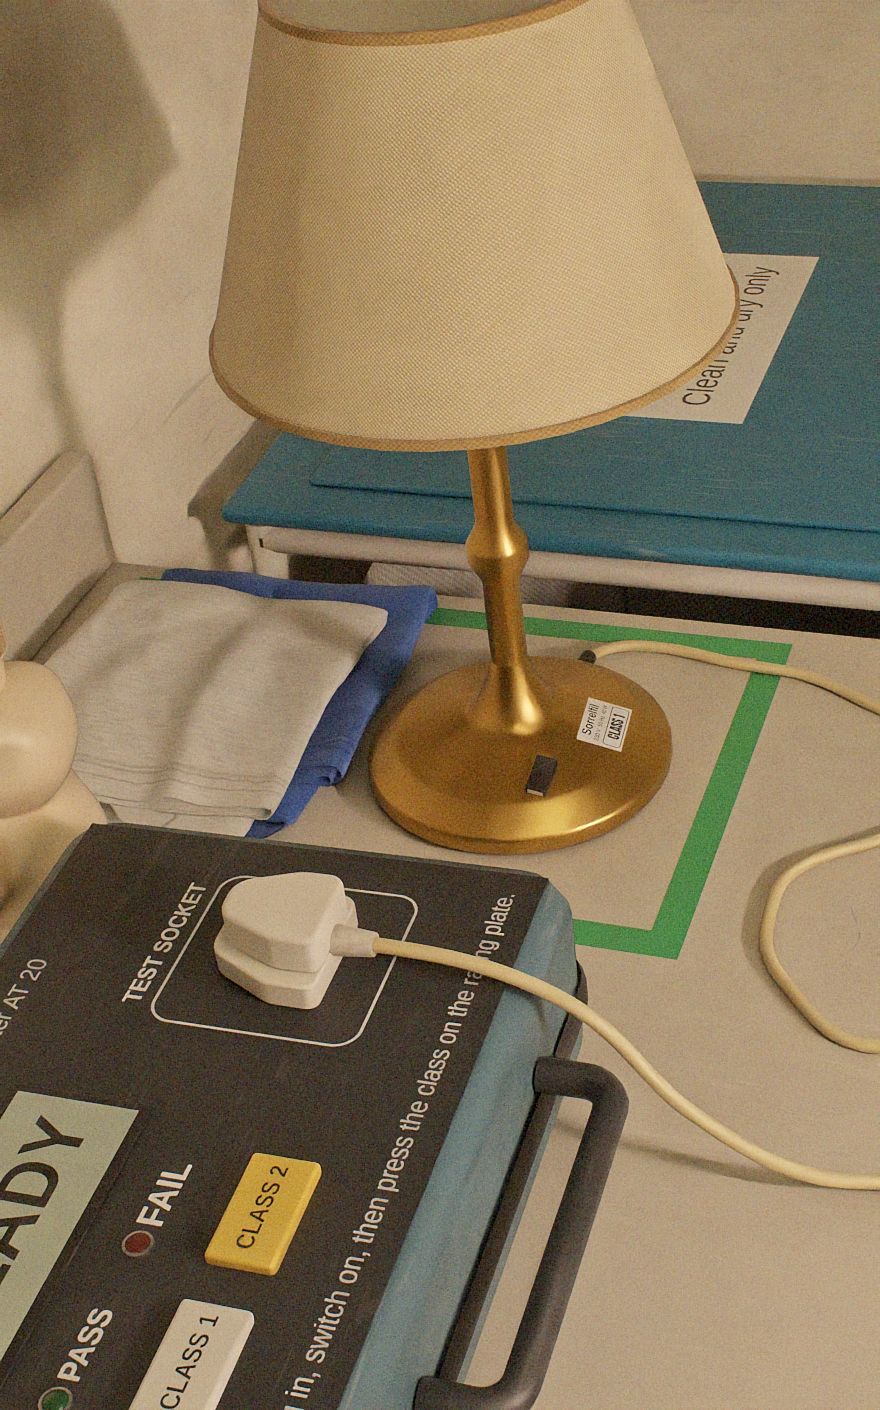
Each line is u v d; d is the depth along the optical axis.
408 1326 0.644
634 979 0.876
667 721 0.997
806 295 1.423
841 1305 0.734
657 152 0.790
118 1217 0.681
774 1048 0.836
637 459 1.268
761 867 0.925
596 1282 0.753
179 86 1.249
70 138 1.140
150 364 1.254
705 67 1.645
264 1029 0.744
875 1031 0.838
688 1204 0.777
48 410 1.150
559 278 0.768
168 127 1.242
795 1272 0.747
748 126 1.661
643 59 0.791
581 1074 0.751
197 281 1.299
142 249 1.229
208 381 1.328
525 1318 0.670
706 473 1.246
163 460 1.283
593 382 0.783
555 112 0.752
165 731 1.023
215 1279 0.656
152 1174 0.694
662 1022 0.854
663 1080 0.750
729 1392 0.710
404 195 0.755
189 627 1.090
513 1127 0.737
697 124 1.674
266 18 0.773
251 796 0.980
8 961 0.788
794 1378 0.712
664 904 0.911
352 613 1.083
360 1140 0.697
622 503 1.228
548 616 1.103
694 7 1.620
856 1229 0.760
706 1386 0.713
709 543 1.191
